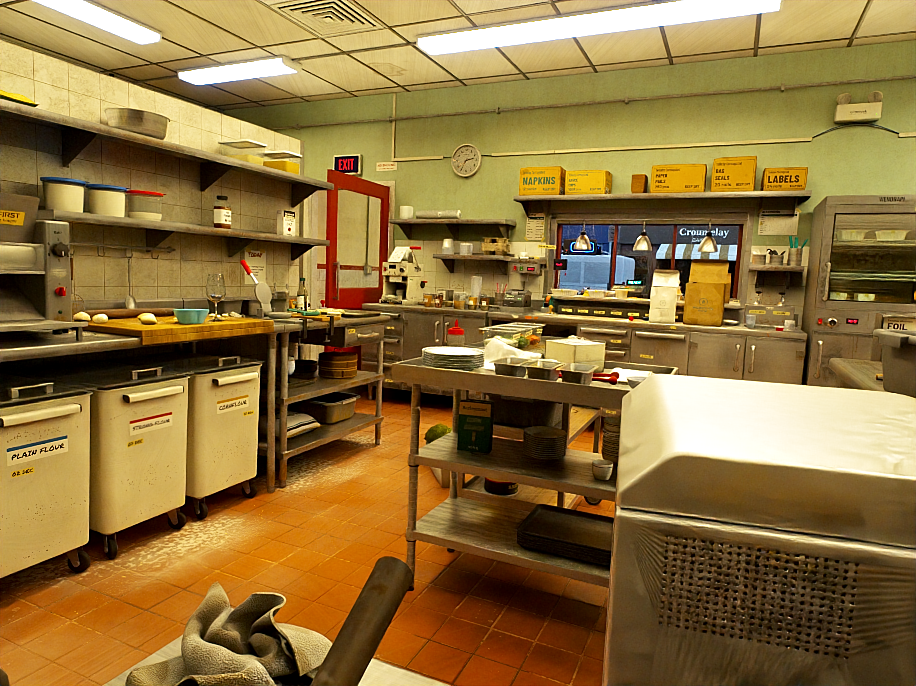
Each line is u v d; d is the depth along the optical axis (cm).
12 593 212.9
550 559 203.9
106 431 231.1
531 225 541.5
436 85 560.5
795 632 77.4
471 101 556.6
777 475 77.5
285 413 320.7
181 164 335.4
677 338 428.4
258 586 224.0
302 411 389.9
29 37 480.6
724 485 79.4
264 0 396.5
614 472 208.7
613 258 960.4
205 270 356.6
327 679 39.0
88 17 417.8
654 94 490.0
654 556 81.4
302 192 414.7
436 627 202.7
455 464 212.5
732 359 417.6
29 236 225.8
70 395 229.0
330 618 205.5
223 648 52.5
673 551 81.9
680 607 81.0
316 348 697.4
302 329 323.7
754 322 428.9
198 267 351.7
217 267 364.6
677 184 463.3
